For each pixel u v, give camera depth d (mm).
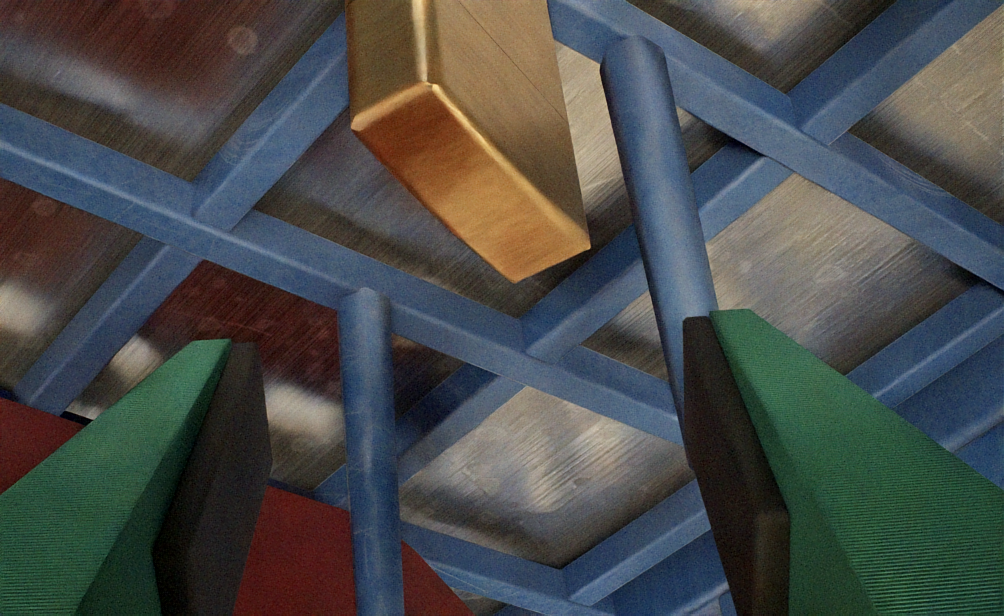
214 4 256
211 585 91
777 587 86
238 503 102
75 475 87
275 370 334
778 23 271
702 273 224
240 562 101
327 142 283
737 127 270
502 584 387
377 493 267
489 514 387
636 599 402
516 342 316
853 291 332
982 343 329
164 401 100
